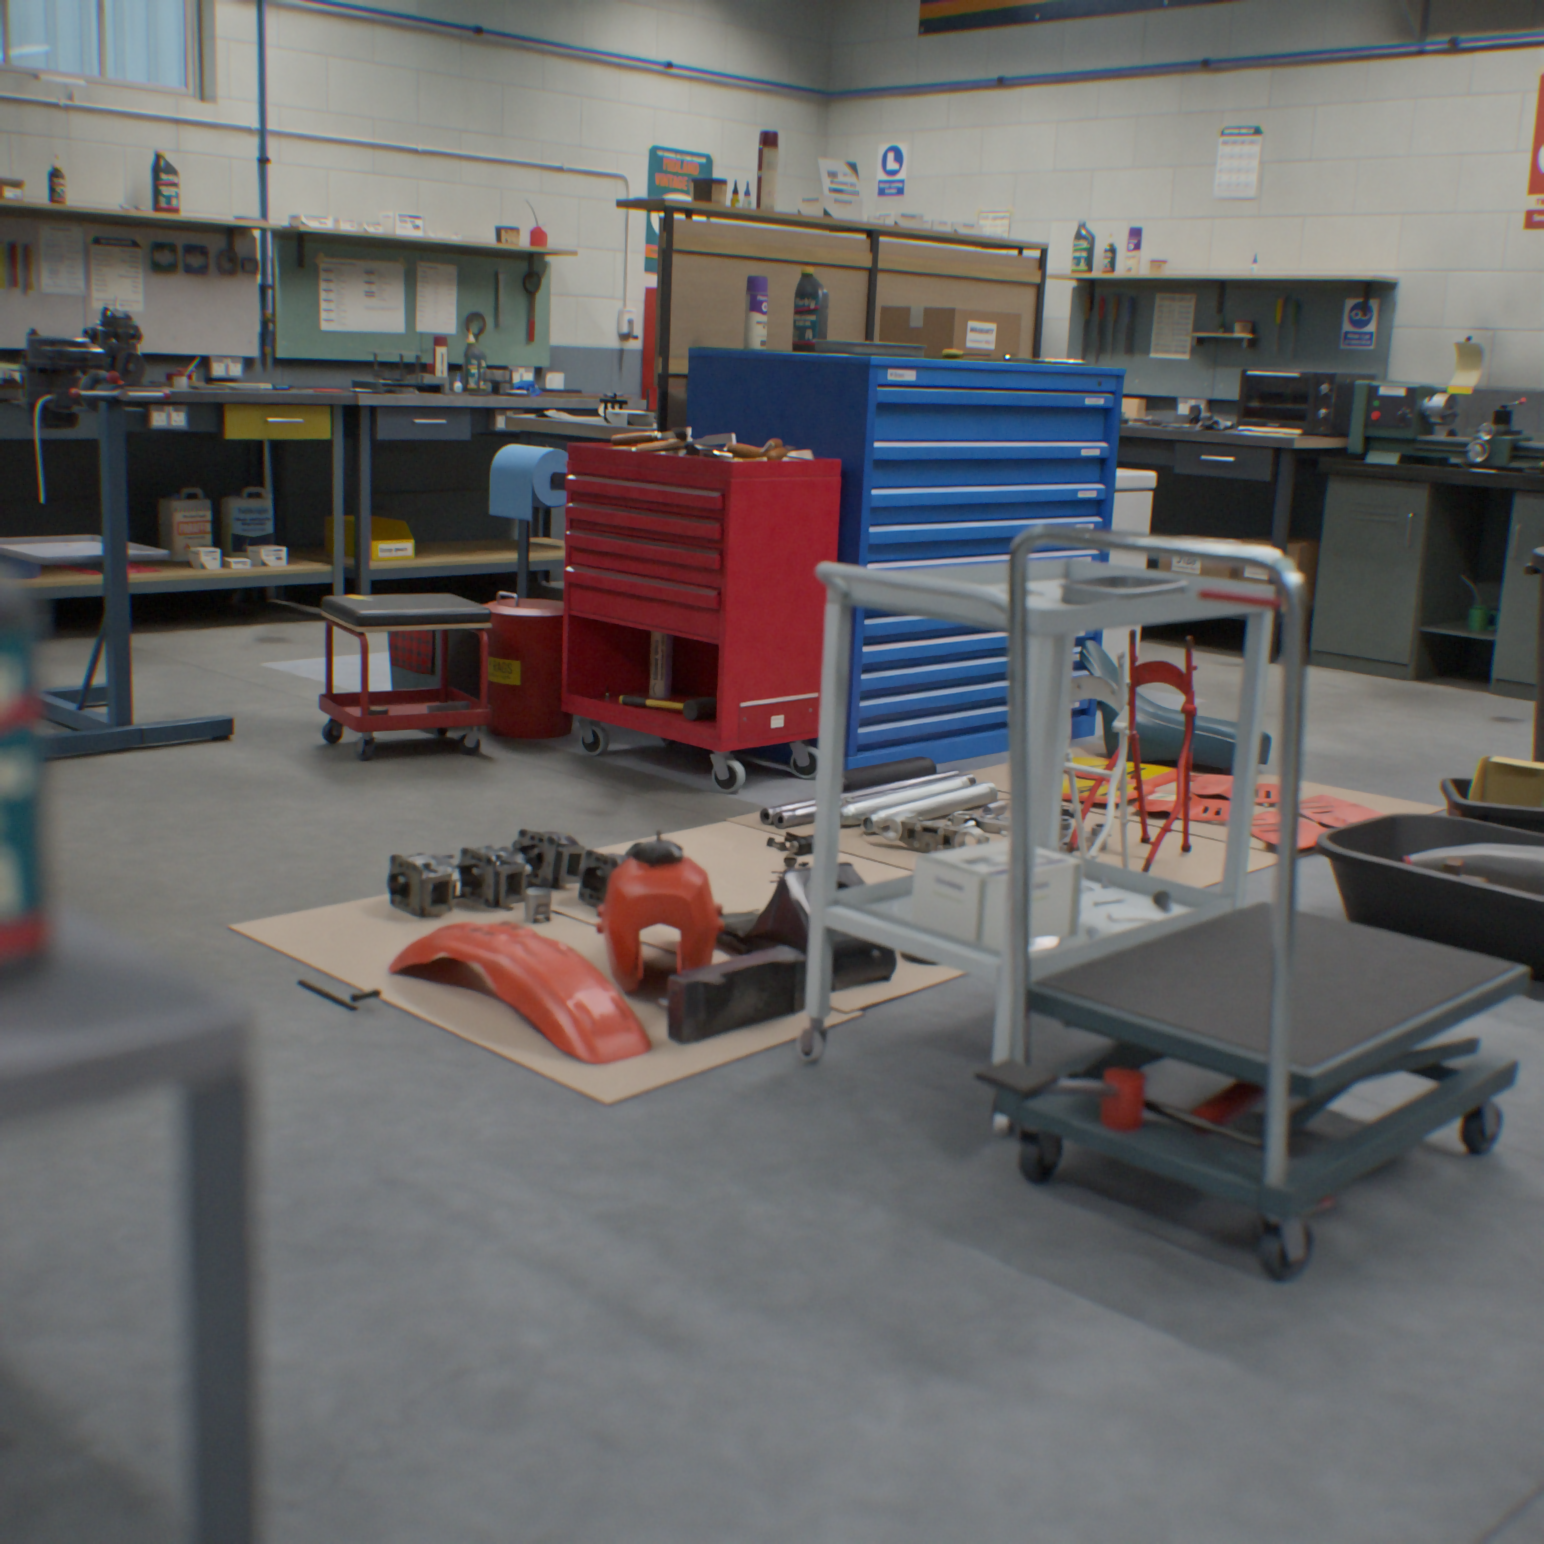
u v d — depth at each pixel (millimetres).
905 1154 2778
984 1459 2015
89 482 7510
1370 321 7899
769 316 5801
